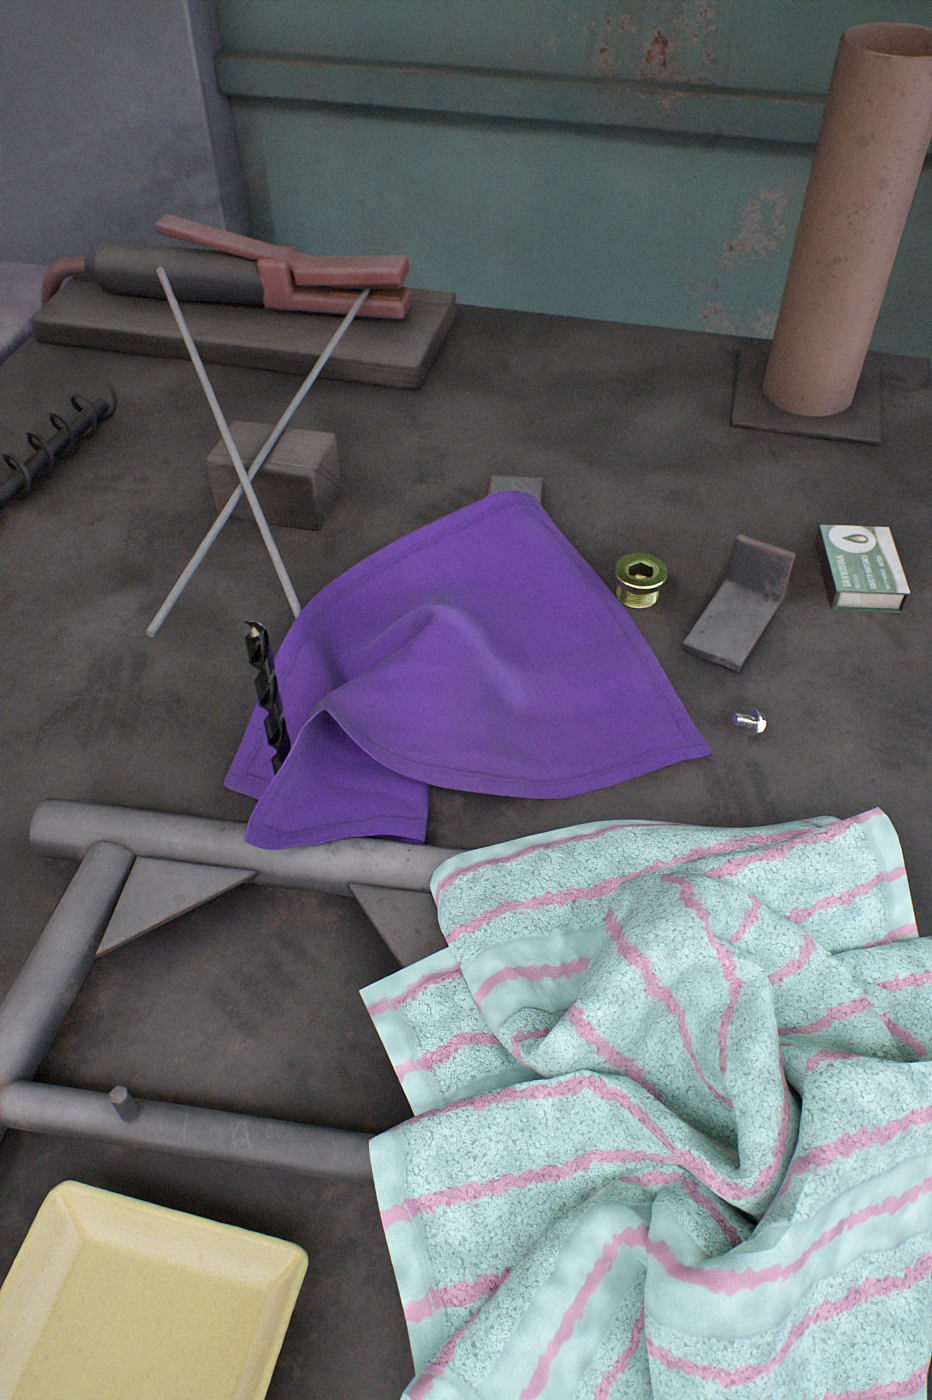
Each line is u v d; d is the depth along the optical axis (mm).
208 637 523
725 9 806
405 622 490
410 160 946
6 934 412
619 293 991
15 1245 337
